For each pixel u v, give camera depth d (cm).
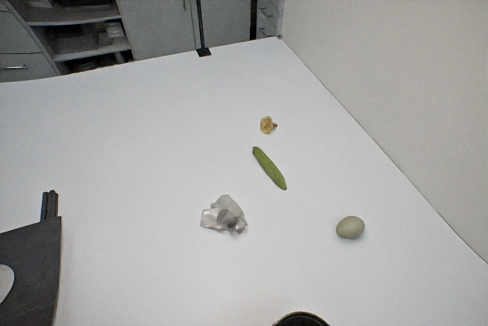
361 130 104.1
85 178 87.2
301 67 129.3
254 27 300.4
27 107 107.3
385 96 90.2
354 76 101.5
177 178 88.2
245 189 86.2
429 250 75.4
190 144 97.4
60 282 67.8
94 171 89.0
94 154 93.4
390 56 83.8
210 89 117.2
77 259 71.3
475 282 70.9
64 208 80.4
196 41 224.9
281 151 96.5
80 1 202.7
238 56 133.7
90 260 71.3
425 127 79.1
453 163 73.9
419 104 78.9
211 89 117.2
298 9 123.4
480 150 66.8
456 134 71.0
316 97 115.7
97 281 68.1
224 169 90.9
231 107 110.4
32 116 104.3
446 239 77.6
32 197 82.4
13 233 71.7
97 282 68.0
